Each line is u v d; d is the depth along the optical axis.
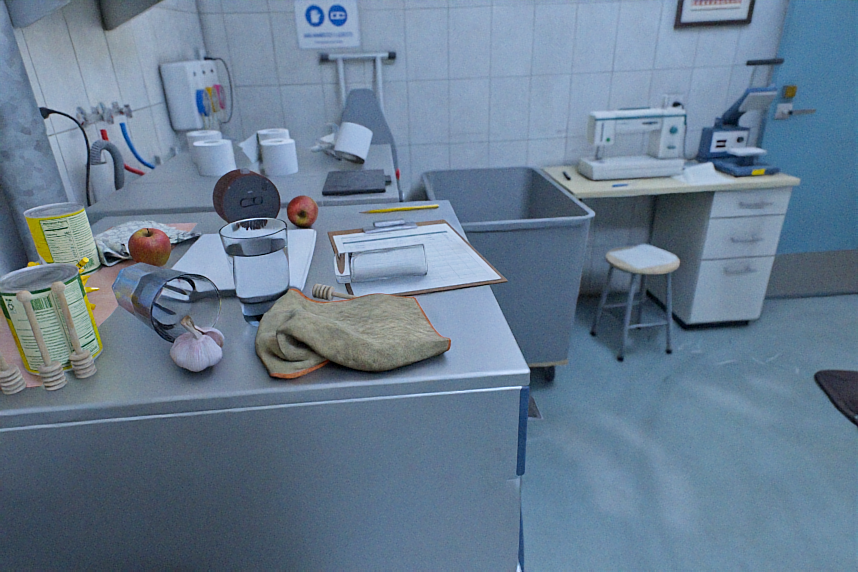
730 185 2.436
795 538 1.664
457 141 2.781
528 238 2.022
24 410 0.562
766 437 2.064
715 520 1.726
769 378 2.404
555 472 1.924
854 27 2.534
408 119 2.718
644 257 2.502
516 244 2.029
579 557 1.615
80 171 1.405
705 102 2.811
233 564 0.670
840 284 3.080
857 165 2.805
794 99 2.641
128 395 0.576
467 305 0.741
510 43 2.617
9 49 1.005
